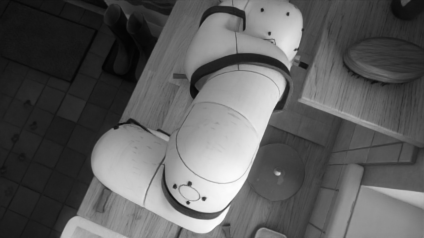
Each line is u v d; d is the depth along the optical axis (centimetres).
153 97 79.0
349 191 54.1
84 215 73.3
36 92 174.1
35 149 167.4
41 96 173.6
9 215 160.5
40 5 185.5
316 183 73.9
